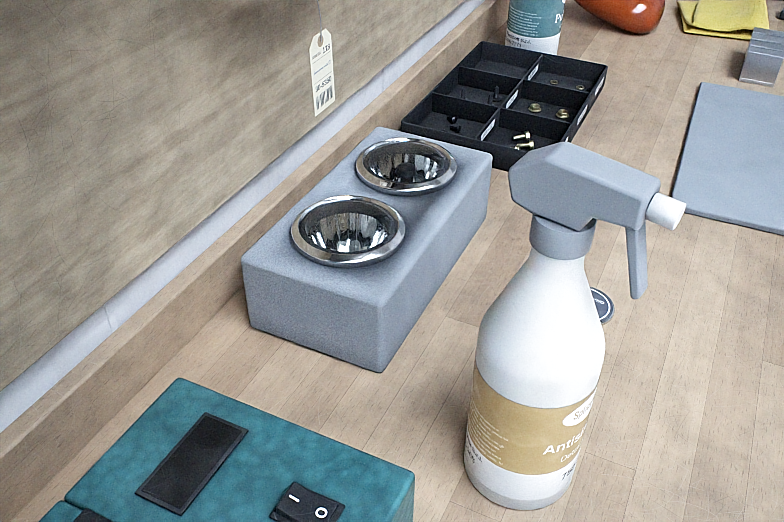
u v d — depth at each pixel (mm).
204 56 598
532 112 1046
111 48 506
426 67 1032
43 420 538
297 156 814
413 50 1030
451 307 726
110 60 508
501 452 517
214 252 691
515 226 835
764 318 722
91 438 593
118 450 461
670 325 712
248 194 745
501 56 1164
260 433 473
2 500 522
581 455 591
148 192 582
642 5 1241
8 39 432
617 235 825
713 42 1265
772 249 809
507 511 551
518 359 466
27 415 537
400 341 672
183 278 661
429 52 1062
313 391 639
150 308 629
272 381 647
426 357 673
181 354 671
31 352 516
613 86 1123
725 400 639
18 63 442
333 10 766
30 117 461
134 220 576
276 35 683
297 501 426
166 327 643
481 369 498
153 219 596
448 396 637
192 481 441
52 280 516
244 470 451
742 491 568
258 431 474
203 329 696
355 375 654
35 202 483
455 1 1081
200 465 450
